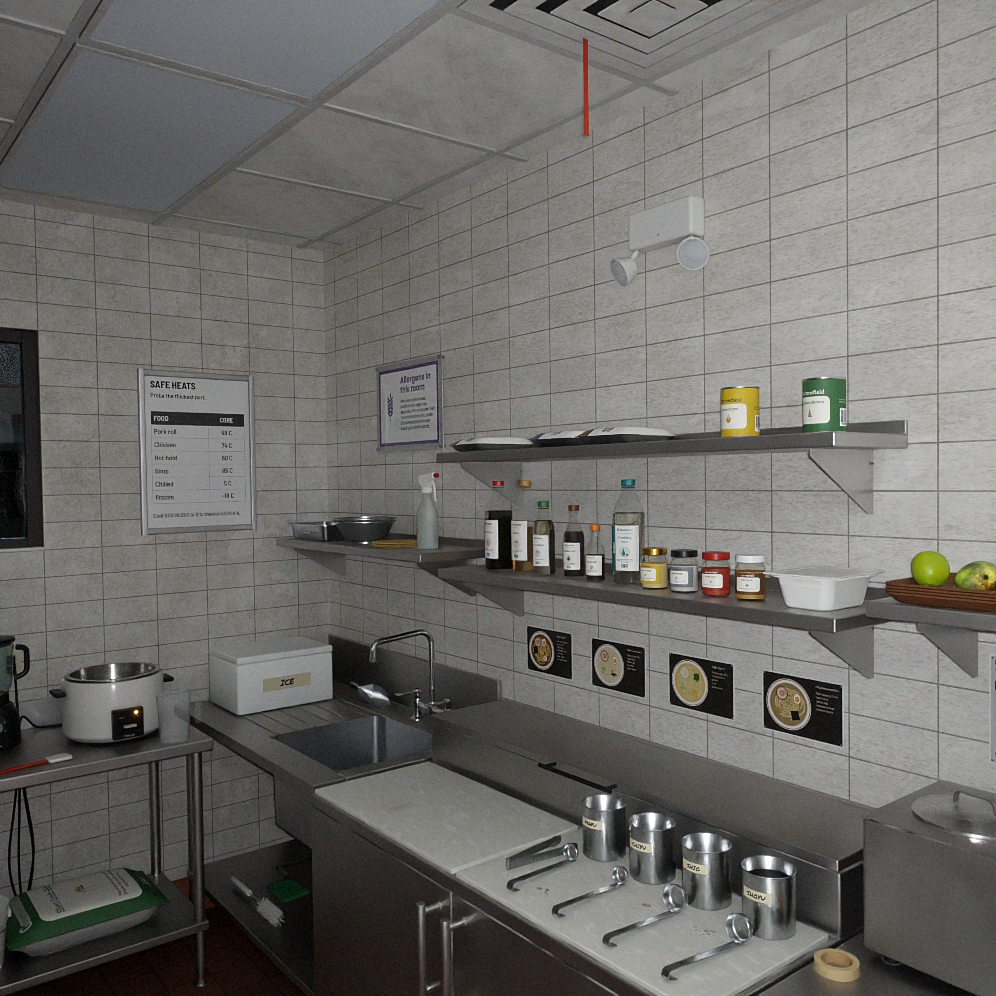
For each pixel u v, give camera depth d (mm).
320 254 3932
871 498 1943
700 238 2303
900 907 1559
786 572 1877
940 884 1503
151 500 3494
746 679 2228
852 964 1565
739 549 2234
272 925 3075
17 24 1948
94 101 2342
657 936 1706
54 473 3284
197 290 3600
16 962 2843
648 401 2459
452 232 3166
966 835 1515
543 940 1749
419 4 1886
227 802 3703
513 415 2924
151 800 3449
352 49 2079
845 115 1979
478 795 2479
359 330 3705
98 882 3137
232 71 2182
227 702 3434
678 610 2027
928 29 1830
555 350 2754
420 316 3342
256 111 2420
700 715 2346
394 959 2206
